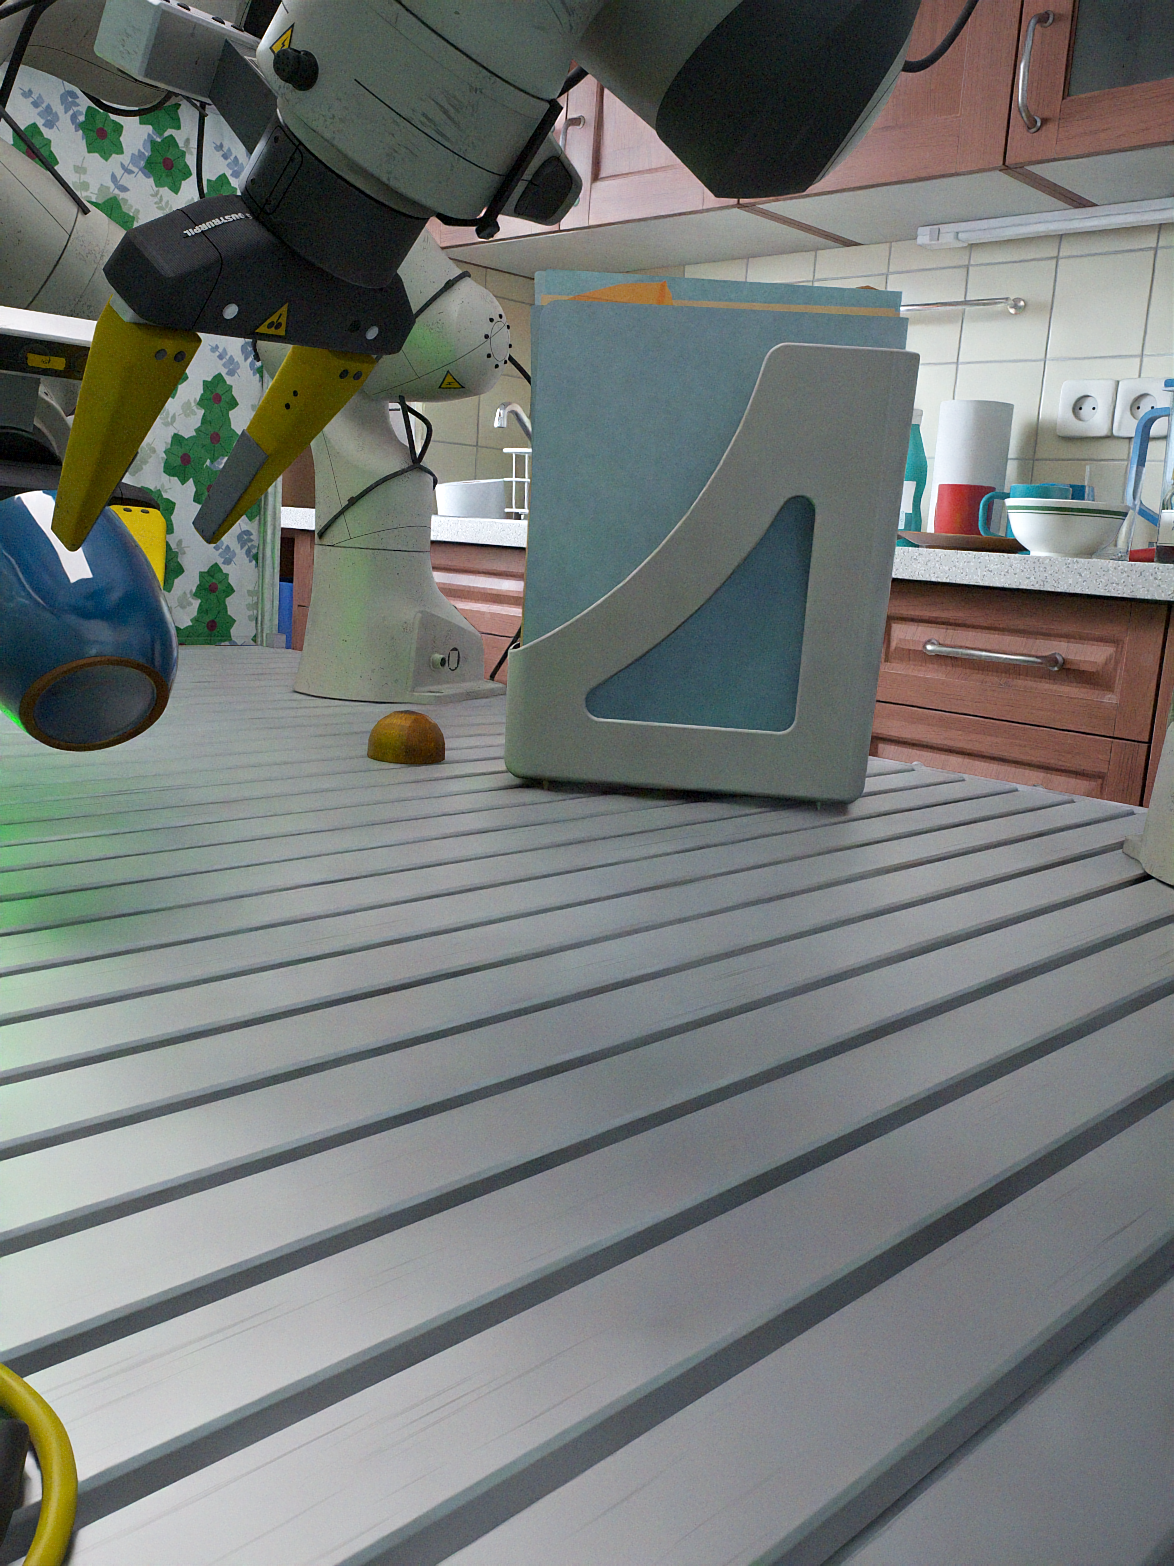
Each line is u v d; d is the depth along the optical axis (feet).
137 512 2.293
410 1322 0.963
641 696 2.964
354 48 1.358
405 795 2.807
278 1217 1.094
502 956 1.805
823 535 2.821
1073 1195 1.228
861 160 6.482
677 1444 0.853
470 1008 1.597
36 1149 1.210
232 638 5.647
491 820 2.626
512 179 1.510
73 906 1.888
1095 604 5.023
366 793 2.800
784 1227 1.134
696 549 2.844
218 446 5.464
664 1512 0.793
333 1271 1.022
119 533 1.920
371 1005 1.584
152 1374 0.886
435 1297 0.997
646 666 2.952
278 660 5.186
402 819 2.602
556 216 1.711
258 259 1.482
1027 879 2.444
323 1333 0.943
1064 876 2.487
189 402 5.332
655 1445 0.851
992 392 7.248
